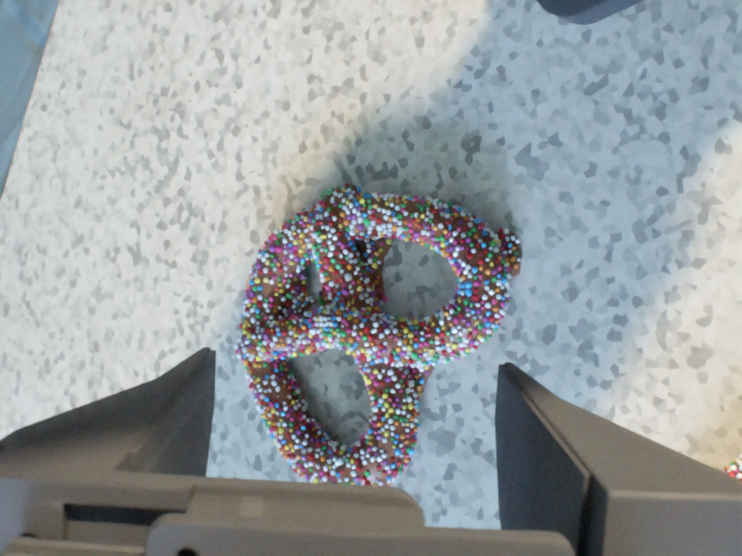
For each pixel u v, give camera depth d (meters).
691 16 0.274
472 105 0.306
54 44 0.398
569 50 0.292
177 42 0.366
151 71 0.372
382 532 0.137
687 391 0.271
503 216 0.300
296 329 0.322
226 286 0.350
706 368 0.268
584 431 0.183
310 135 0.335
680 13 0.276
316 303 0.331
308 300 0.331
